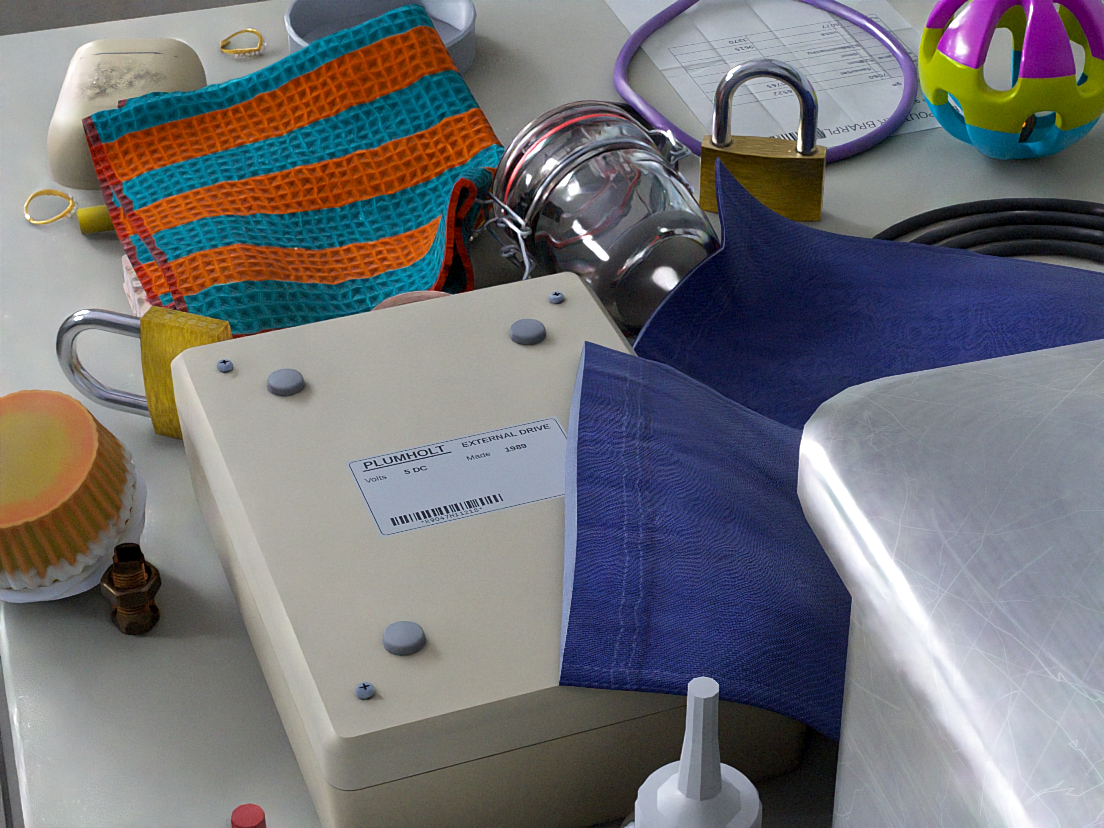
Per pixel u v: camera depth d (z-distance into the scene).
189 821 0.700
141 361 0.832
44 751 0.725
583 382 0.757
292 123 0.976
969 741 0.337
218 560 0.797
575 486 0.722
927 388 0.401
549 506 0.723
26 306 0.922
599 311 0.808
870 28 1.095
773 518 0.722
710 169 0.963
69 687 0.747
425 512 0.720
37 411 0.768
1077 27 1.006
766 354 0.884
